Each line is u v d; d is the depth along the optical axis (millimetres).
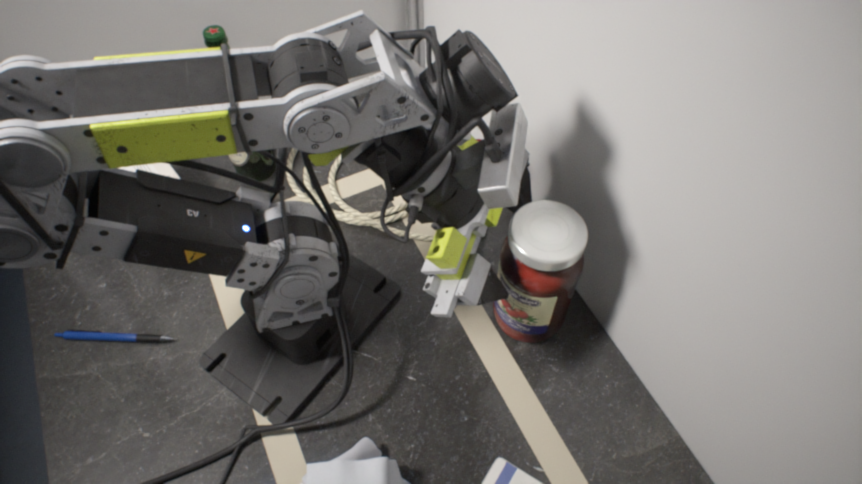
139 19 719
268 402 657
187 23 748
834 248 380
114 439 648
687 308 546
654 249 559
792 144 380
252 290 577
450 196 527
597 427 647
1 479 1403
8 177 390
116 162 409
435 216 532
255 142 433
